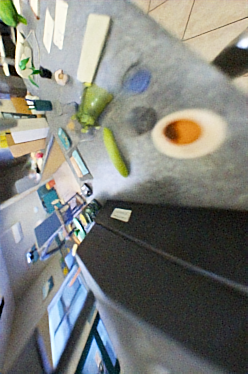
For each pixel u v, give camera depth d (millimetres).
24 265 4216
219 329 79
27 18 475
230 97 118
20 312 3290
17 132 575
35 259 4462
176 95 153
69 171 3083
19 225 4682
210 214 150
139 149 226
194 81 135
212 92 126
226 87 118
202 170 155
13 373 117
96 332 2050
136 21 164
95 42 221
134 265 148
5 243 4236
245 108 112
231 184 136
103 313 170
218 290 94
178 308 97
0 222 4459
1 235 4256
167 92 160
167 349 86
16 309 3462
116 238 208
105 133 256
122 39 188
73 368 1821
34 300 3398
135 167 249
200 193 165
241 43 181
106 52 220
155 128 144
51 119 631
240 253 103
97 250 207
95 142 346
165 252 139
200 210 163
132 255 162
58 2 287
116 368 1609
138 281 130
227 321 80
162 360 91
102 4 197
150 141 203
